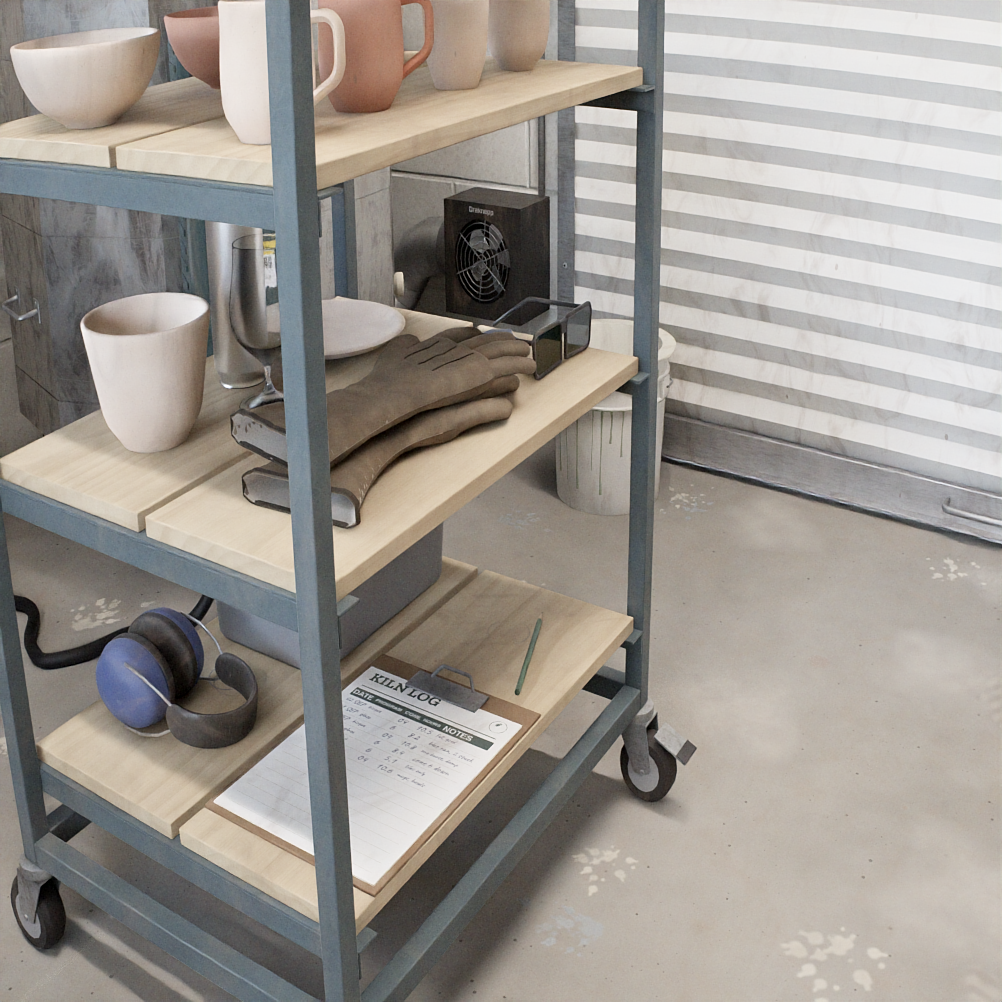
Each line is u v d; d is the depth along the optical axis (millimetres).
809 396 2426
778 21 2257
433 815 1251
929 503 2333
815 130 2287
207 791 1295
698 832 1609
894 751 1742
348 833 1078
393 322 1555
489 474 1221
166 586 2197
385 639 1553
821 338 2388
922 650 1969
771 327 2441
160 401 1232
